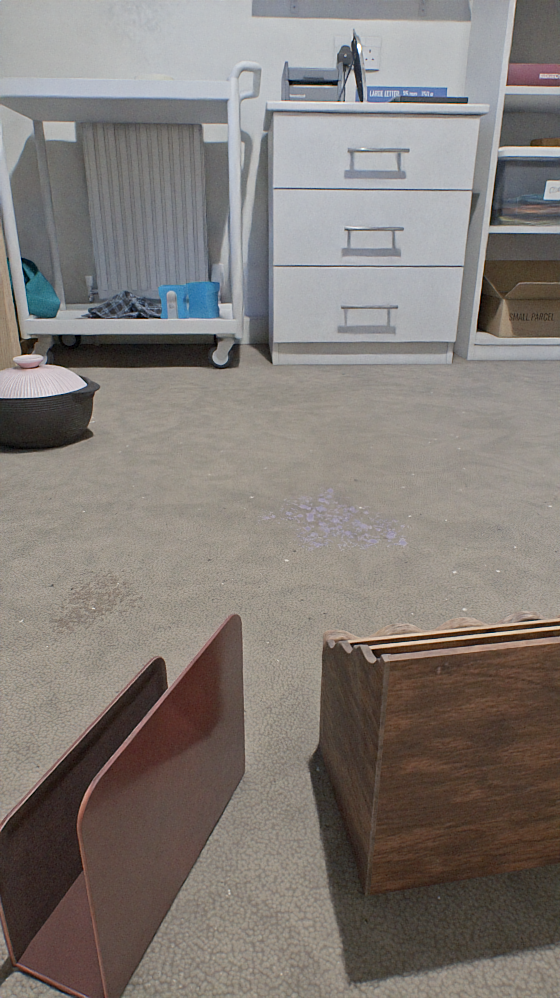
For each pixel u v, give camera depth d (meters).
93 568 0.797
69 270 2.220
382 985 0.361
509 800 0.397
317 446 1.245
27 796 0.355
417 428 1.360
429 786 0.379
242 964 0.370
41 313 1.919
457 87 2.065
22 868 0.361
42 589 0.751
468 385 1.733
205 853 0.436
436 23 1.994
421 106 1.697
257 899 0.406
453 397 1.610
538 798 0.401
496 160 1.838
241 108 2.057
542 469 1.133
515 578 0.780
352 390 1.673
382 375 1.844
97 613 0.705
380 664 0.344
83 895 0.405
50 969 0.364
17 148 2.068
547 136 2.109
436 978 0.364
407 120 1.718
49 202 2.038
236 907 0.401
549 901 0.406
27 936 0.374
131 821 0.336
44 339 1.842
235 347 2.256
